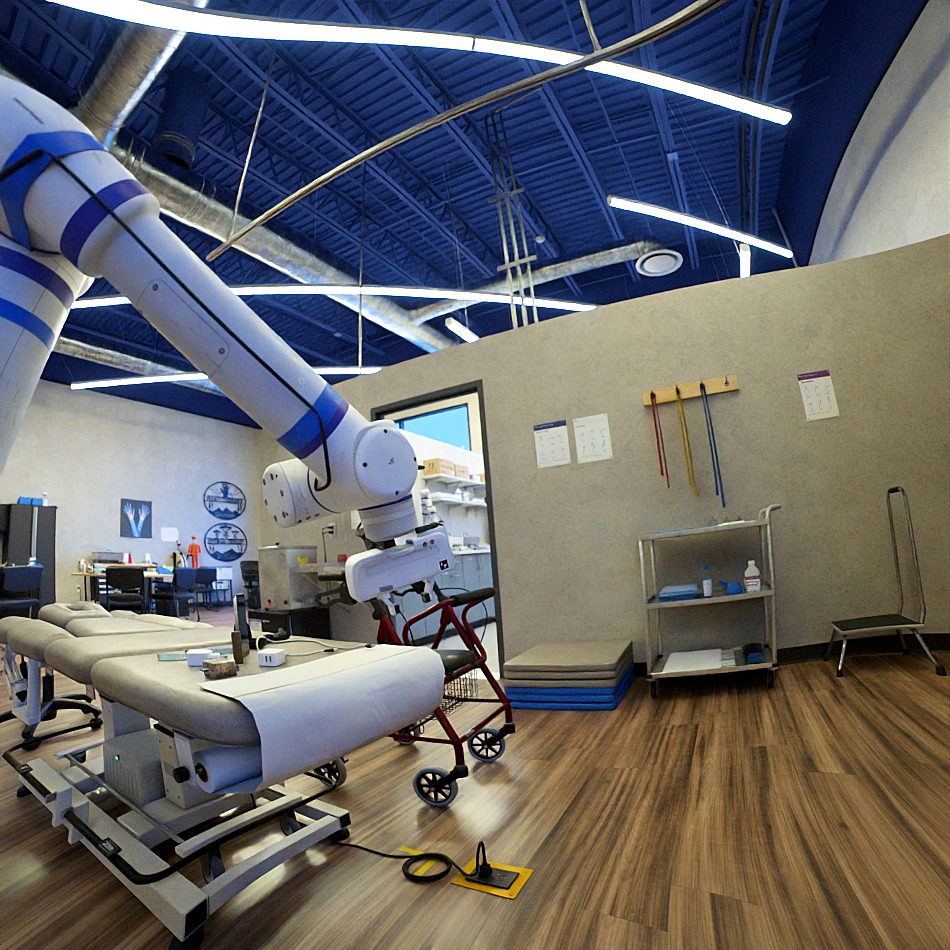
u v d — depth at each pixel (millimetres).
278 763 640
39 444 6546
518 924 755
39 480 6488
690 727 1738
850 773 1079
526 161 5365
